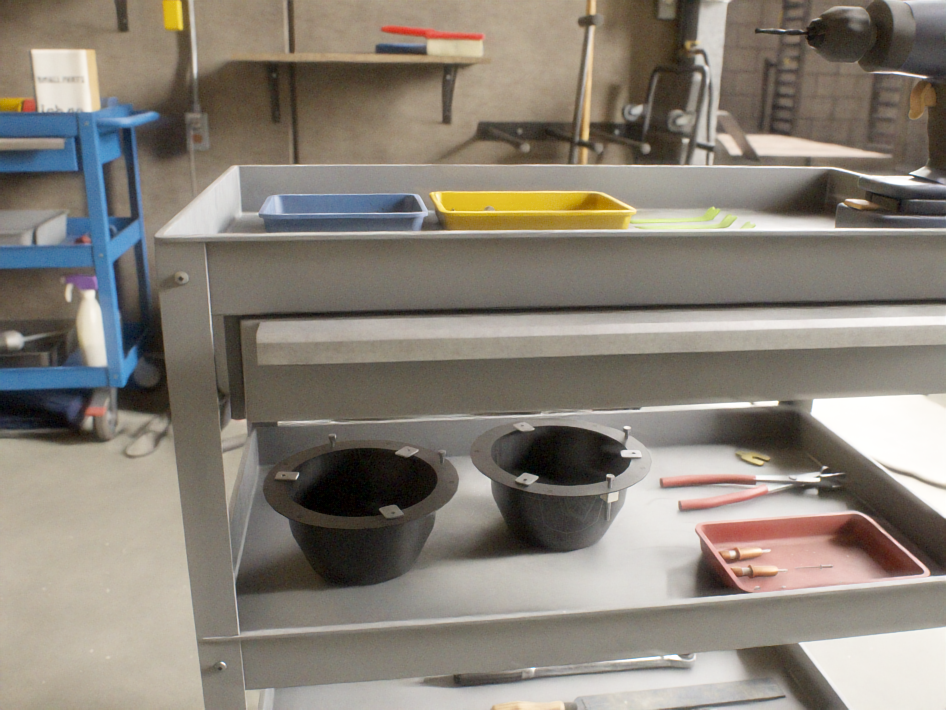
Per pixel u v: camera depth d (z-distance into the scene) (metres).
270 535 0.960
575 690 1.208
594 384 0.682
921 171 0.761
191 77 2.484
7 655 1.486
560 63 2.655
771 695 1.195
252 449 1.074
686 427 1.198
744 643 0.786
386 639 0.727
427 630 0.730
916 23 0.691
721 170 1.088
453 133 2.675
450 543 0.952
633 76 2.700
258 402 0.646
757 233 0.656
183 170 2.591
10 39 2.405
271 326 0.616
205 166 2.596
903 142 5.577
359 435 1.129
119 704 1.381
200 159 2.588
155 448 2.294
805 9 6.659
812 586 0.828
